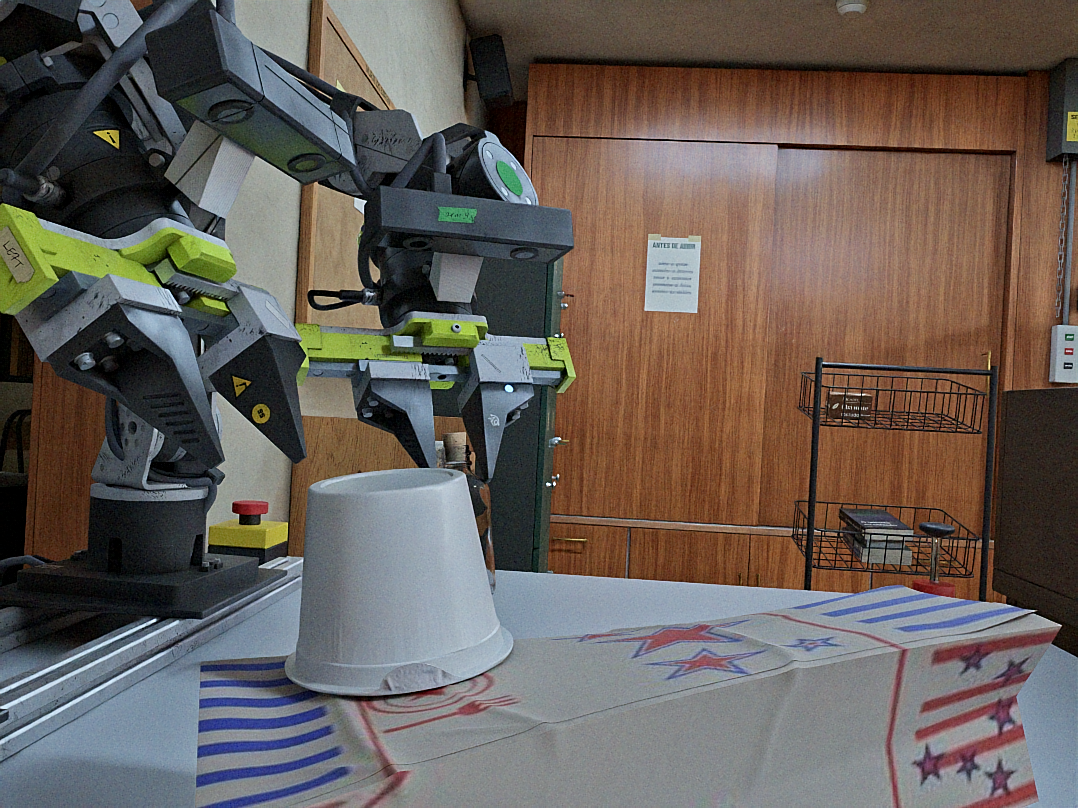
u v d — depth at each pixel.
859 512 2.779
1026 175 3.553
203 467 0.799
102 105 0.404
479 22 3.386
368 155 0.616
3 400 4.398
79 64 0.400
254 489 1.505
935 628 0.339
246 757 0.293
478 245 0.540
